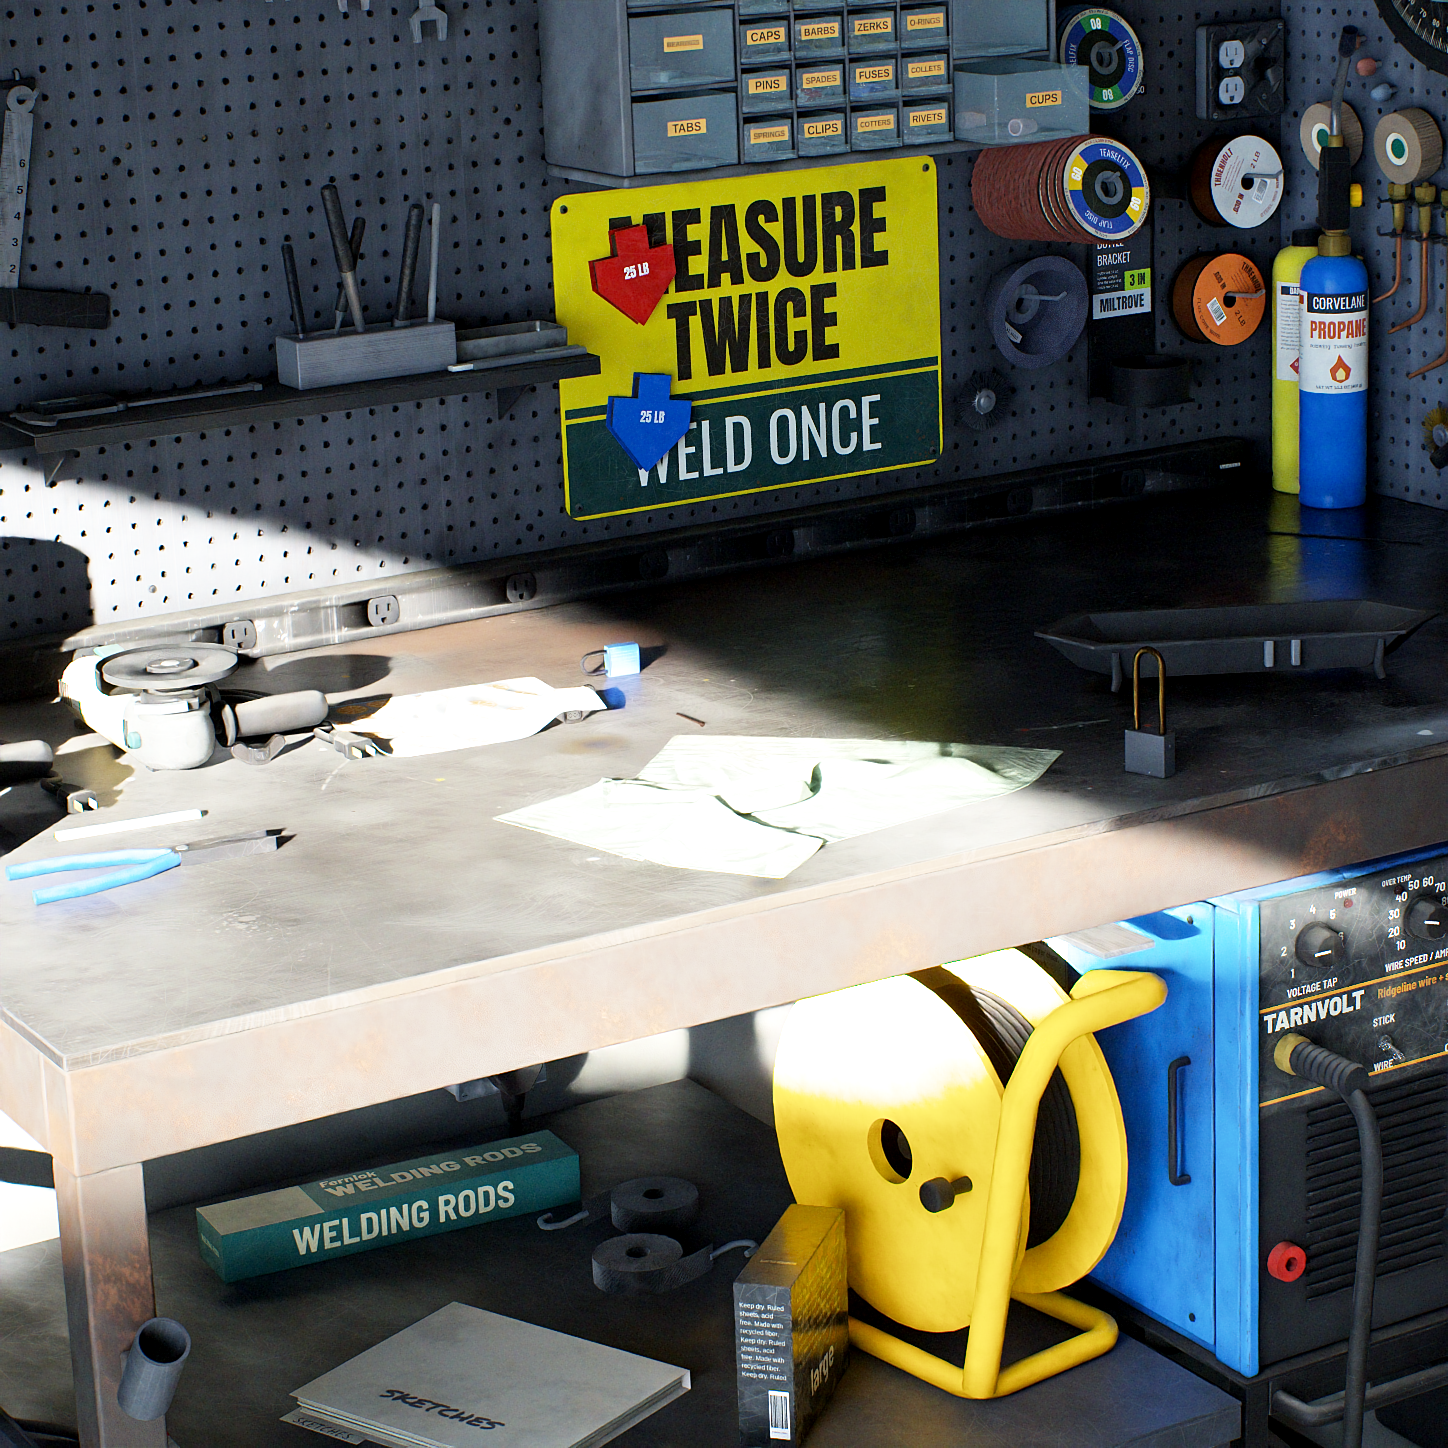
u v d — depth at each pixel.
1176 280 3.960
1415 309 3.862
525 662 3.402
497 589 3.571
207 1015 2.497
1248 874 2.945
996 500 3.862
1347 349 3.852
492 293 3.542
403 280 3.378
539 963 2.614
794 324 3.726
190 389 3.382
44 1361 3.242
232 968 2.591
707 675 3.329
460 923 2.668
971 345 3.850
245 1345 3.258
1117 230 3.686
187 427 3.267
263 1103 2.518
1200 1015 3.079
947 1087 3.064
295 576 3.497
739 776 3.004
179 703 3.026
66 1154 2.463
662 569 3.663
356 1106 2.558
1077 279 3.831
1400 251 3.834
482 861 2.811
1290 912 3.030
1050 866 2.836
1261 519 3.867
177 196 3.351
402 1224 3.460
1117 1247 3.251
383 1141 3.707
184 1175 3.596
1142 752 2.961
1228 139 3.934
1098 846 2.857
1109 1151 3.095
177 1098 2.482
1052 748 3.052
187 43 3.325
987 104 3.737
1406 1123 3.153
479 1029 2.596
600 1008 2.646
